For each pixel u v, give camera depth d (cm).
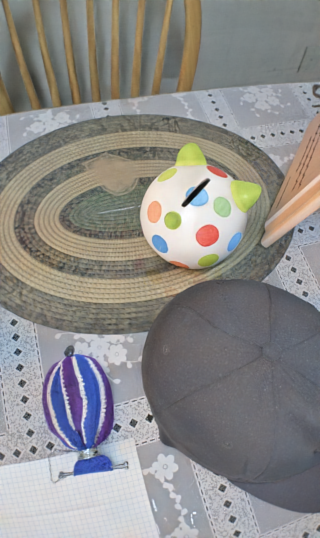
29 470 33.6
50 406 35.7
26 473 33.5
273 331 28.1
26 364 38.1
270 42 114.4
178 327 30.1
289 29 111.1
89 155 50.3
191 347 28.6
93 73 80.7
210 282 33.4
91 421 34.9
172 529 32.4
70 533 31.3
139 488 33.8
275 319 28.6
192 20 74.1
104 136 52.0
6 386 36.9
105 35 96.1
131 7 90.8
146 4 91.2
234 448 26.5
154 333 32.8
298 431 25.5
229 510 33.5
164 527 32.4
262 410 26.0
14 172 48.1
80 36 93.9
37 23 68.1
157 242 38.0
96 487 33.6
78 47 96.7
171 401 29.3
